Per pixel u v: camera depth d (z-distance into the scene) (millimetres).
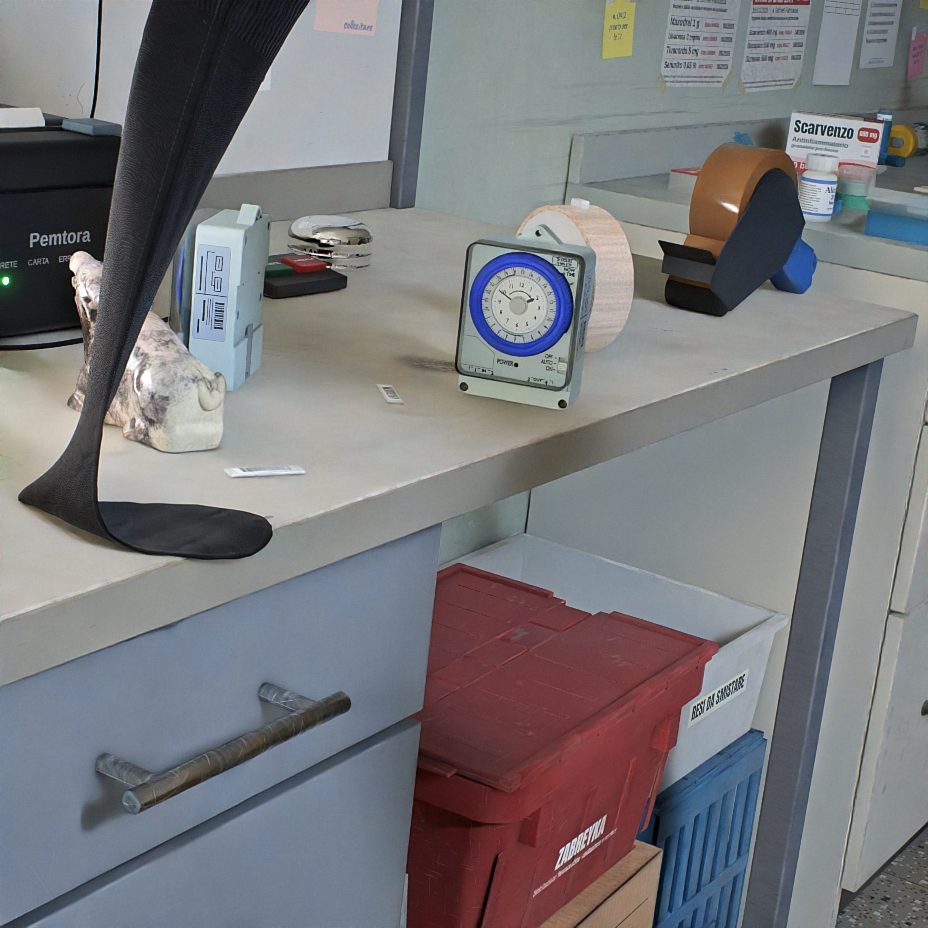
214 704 949
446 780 1485
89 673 861
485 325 1204
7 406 1098
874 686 2189
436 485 1060
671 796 2038
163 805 934
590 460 1214
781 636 2240
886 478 2128
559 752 1517
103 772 879
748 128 2648
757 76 2678
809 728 1793
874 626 2170
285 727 932
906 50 3144
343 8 1820
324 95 1829
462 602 1828
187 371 1038
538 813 1522
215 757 891
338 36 1825
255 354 1229
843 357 1557
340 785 1071
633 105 2391
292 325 1380
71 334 1283
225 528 921
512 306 1195
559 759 1522
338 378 1243
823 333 1558
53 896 879
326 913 1093
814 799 2256
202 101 896
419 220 1899
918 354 2080
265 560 939
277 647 984
